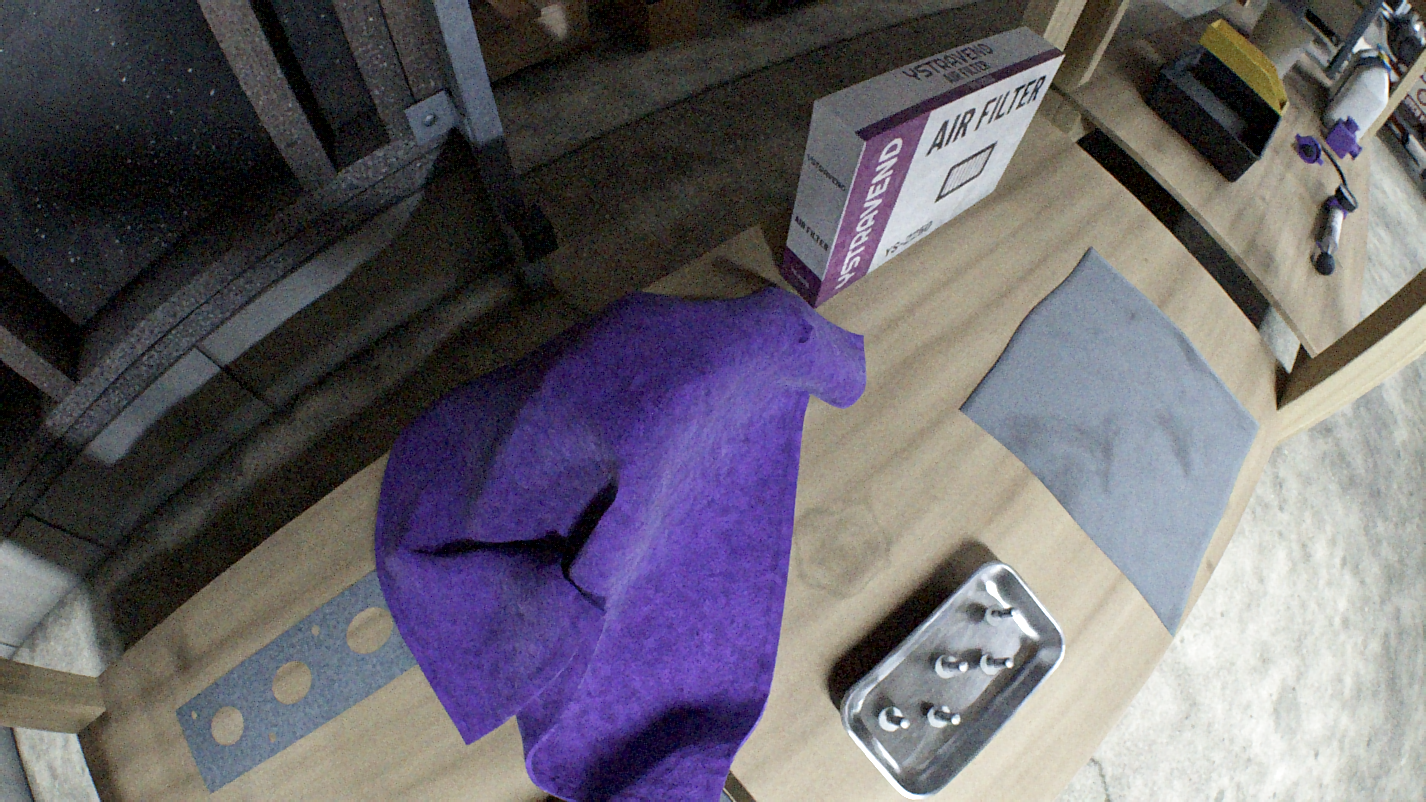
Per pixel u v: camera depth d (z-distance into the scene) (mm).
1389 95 922
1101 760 522
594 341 349
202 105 389
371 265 618
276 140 419
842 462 469
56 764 348
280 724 336
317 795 316
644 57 1008
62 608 473
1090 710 380
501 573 385
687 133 911
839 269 495
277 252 509
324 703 351
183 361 489
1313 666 549
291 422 657
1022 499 461
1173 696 552
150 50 303
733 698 375
